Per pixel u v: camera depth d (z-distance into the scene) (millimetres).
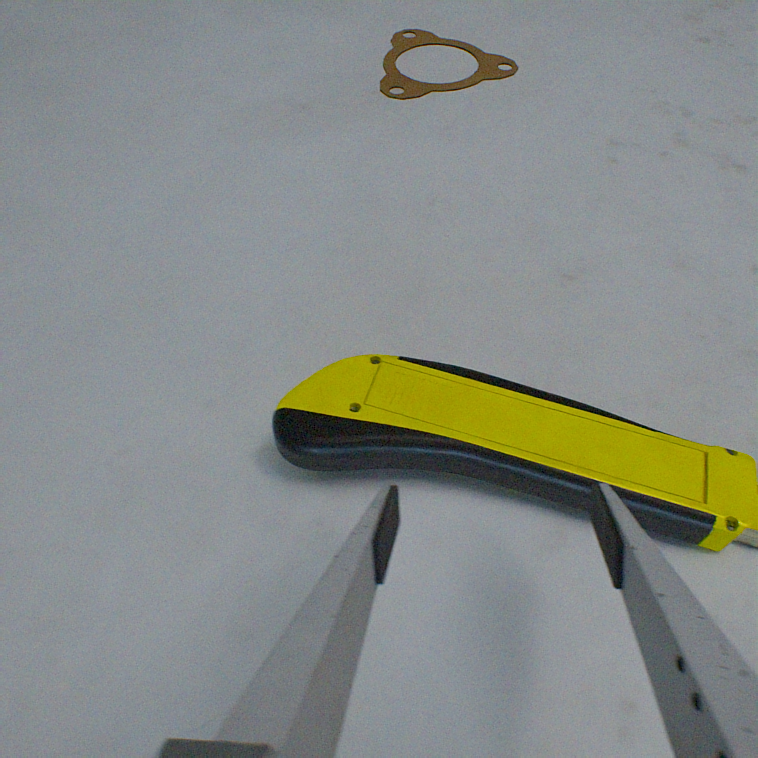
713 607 195
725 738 81
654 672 117
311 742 96
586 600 196
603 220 310
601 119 367
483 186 327
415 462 210
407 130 360
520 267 289
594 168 337
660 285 282
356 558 135
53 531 210
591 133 358
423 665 184
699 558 205
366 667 184
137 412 239
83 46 422
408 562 204
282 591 198
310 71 401
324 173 334
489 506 216
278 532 210
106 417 238
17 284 282
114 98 380
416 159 342
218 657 186
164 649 187
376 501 166
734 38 431
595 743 172
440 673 183
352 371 221
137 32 434
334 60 410
